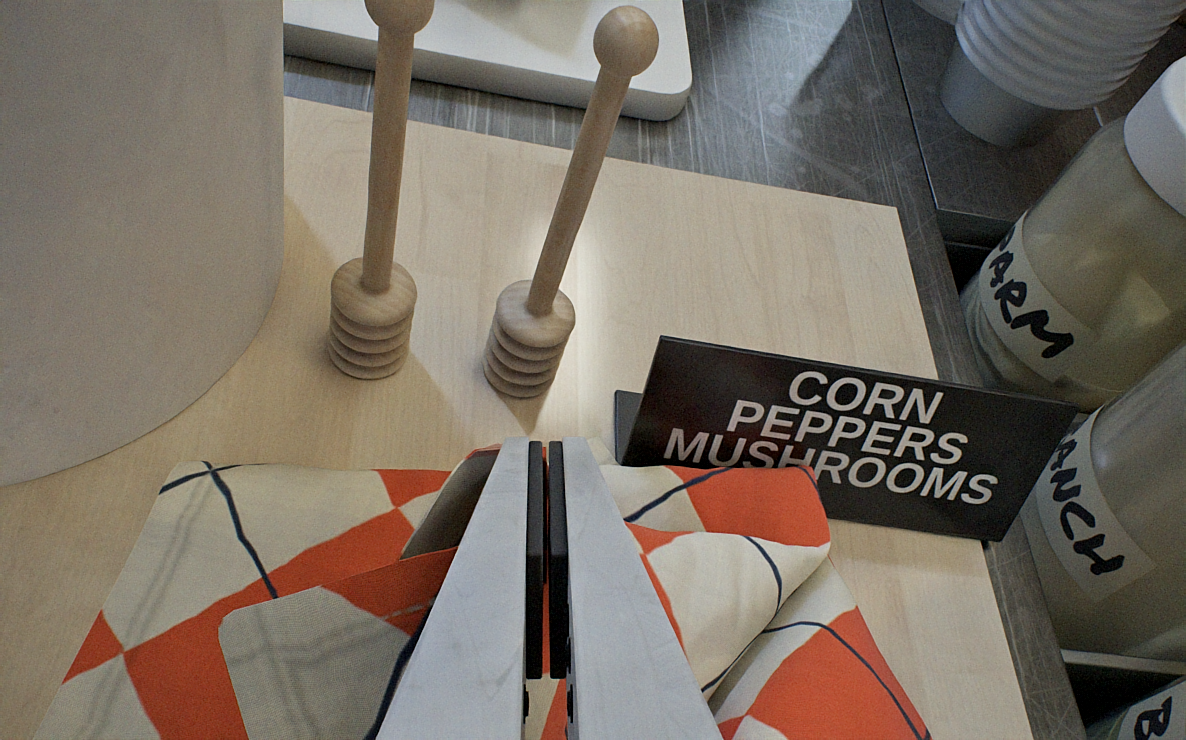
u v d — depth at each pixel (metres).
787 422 0.256
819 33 0.404
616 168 0.332
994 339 0.340
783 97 0.376
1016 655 0.268
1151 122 0.286
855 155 0.367
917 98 0.395
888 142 0.376
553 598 0.122
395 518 0.231
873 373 0.250
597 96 0.203
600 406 0.278
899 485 0.270
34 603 0.216
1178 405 0.308
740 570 0.217
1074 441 0.295
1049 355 0.324
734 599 0.213
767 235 0.331
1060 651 0.272
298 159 0.301
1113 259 0.298
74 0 0.152
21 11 0.147
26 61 0.153
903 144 0.377
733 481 0.252
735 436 0.257
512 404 0.271
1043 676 0.266
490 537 0.120
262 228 0.239
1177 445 0.319
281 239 0.267
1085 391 0.329
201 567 0.224
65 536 0.225
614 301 0.300
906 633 0.262
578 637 0.101
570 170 0.219
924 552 0.277
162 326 0.219
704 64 0.376
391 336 0.252
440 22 0.333
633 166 0.334
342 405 0.259
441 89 0.335
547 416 0.272
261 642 0.157
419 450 0.257
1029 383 0.336
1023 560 0.285
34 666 0.210
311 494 0.231
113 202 0.184
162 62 0.172
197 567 0.224
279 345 0.264
